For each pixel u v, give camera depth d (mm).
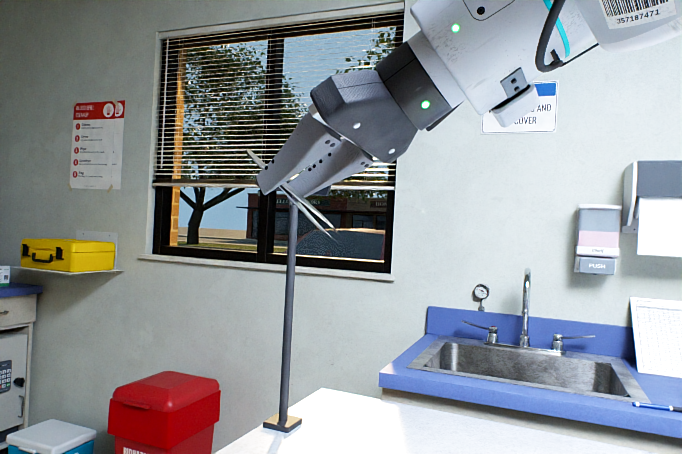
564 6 317
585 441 1014
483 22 327
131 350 2362
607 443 1115
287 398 1010
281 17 2102
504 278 1745
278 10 2097
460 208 1805
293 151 399
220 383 2174
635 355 1576
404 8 1913
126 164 2392
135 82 2379
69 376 2508
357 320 1945
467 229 1795
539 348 1596
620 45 267
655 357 1435
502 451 946
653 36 249
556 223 1686
